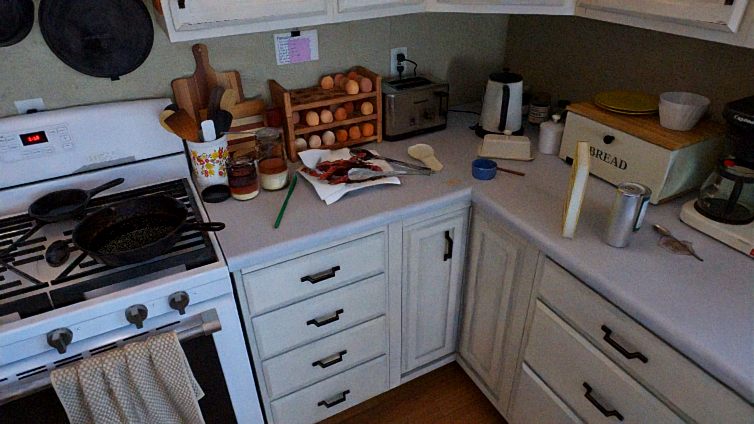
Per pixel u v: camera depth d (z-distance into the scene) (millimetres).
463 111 2020
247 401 1403
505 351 1599
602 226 1269
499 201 1393
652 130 1322
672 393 1015
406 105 1719
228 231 1299
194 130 1417
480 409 1845
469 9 1437
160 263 1144
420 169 1551
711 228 1196
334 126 1657
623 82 1609
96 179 1469
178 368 1129
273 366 1454
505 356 1607
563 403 1366
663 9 1113
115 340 1114
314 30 1651
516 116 1723
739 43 1012
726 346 914
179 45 1488
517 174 1526
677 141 1256
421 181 1511
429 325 1746
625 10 1198
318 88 1710
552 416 1418
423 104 1750
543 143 1643
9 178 1360
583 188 1146
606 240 1197
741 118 1083
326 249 1341
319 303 1417
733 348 909
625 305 1045
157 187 1480
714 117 1380
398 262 1508
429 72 1950
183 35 1206
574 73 1778
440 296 1695
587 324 1188
